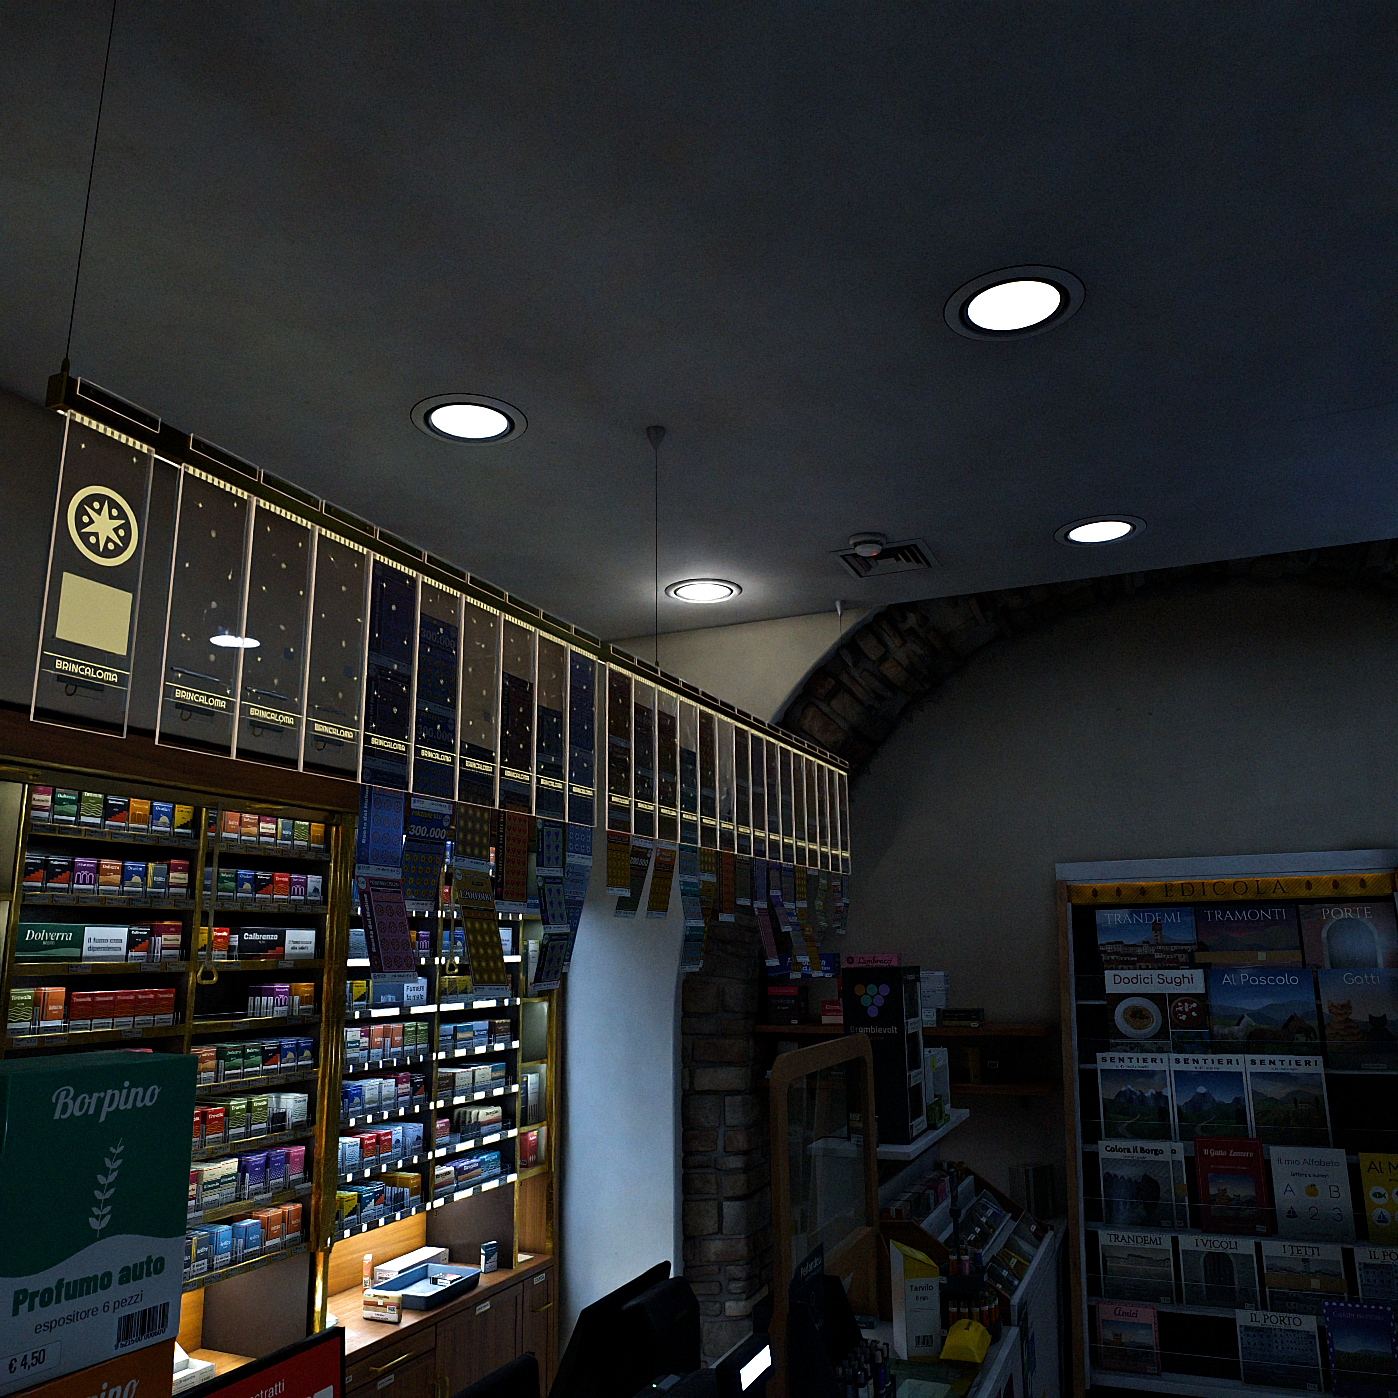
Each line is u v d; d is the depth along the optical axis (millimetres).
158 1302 644
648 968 4042
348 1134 3287
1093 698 4134
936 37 1473
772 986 4314
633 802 2294
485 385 2378
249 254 1914
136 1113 646
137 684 2591
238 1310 2976
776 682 4061
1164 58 1511
